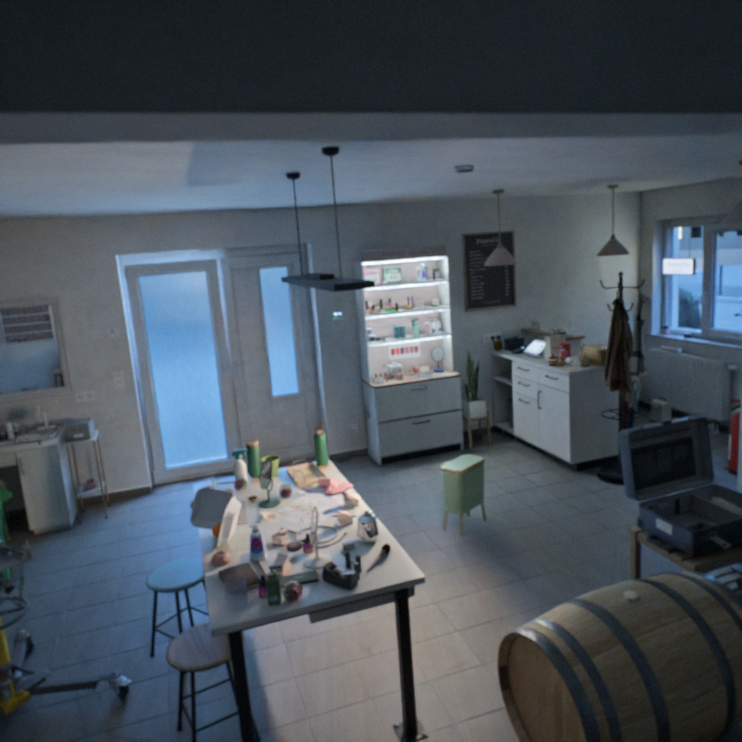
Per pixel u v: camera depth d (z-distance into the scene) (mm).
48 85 430
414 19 506
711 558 3005
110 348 5430
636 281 7159
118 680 3034
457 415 6198
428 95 520
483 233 6406
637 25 574
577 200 6735
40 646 3515
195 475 6045
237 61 467
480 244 6429
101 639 3540
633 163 3951
